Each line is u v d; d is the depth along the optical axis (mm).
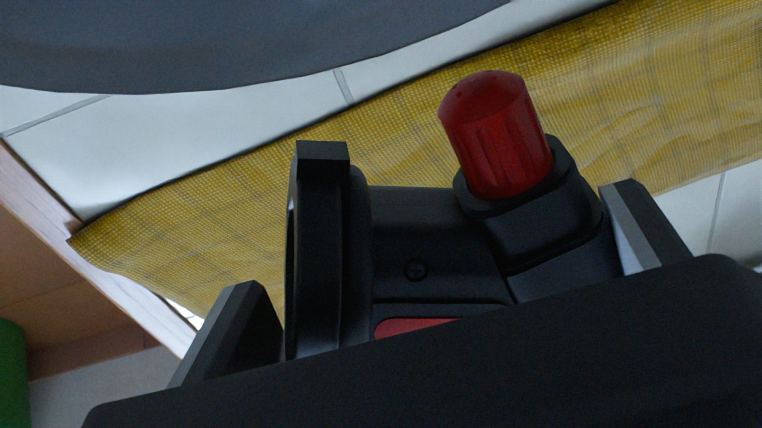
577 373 91
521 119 147
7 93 248
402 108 291
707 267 100
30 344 2140
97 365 2121
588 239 154
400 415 95
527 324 102
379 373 103
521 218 152
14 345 1990
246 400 107
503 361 97
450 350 103
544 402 89
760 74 312
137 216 310
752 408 84
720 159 360
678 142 344
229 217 324
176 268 345
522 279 156
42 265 1852
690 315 93
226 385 111
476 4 146
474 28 269
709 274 98
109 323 2130
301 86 275
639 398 85
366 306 147
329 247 144
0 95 248
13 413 1874
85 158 282
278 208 326
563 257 154
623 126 326
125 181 297
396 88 284
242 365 153
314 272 143
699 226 418
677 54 295
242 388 110
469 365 99
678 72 304
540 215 152
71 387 2106
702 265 101
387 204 160
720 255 102
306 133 293
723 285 96
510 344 100
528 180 152
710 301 94
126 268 331
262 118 285
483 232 155
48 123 264
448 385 97
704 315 92
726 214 413
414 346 106
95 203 303
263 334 169
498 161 150
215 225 327
